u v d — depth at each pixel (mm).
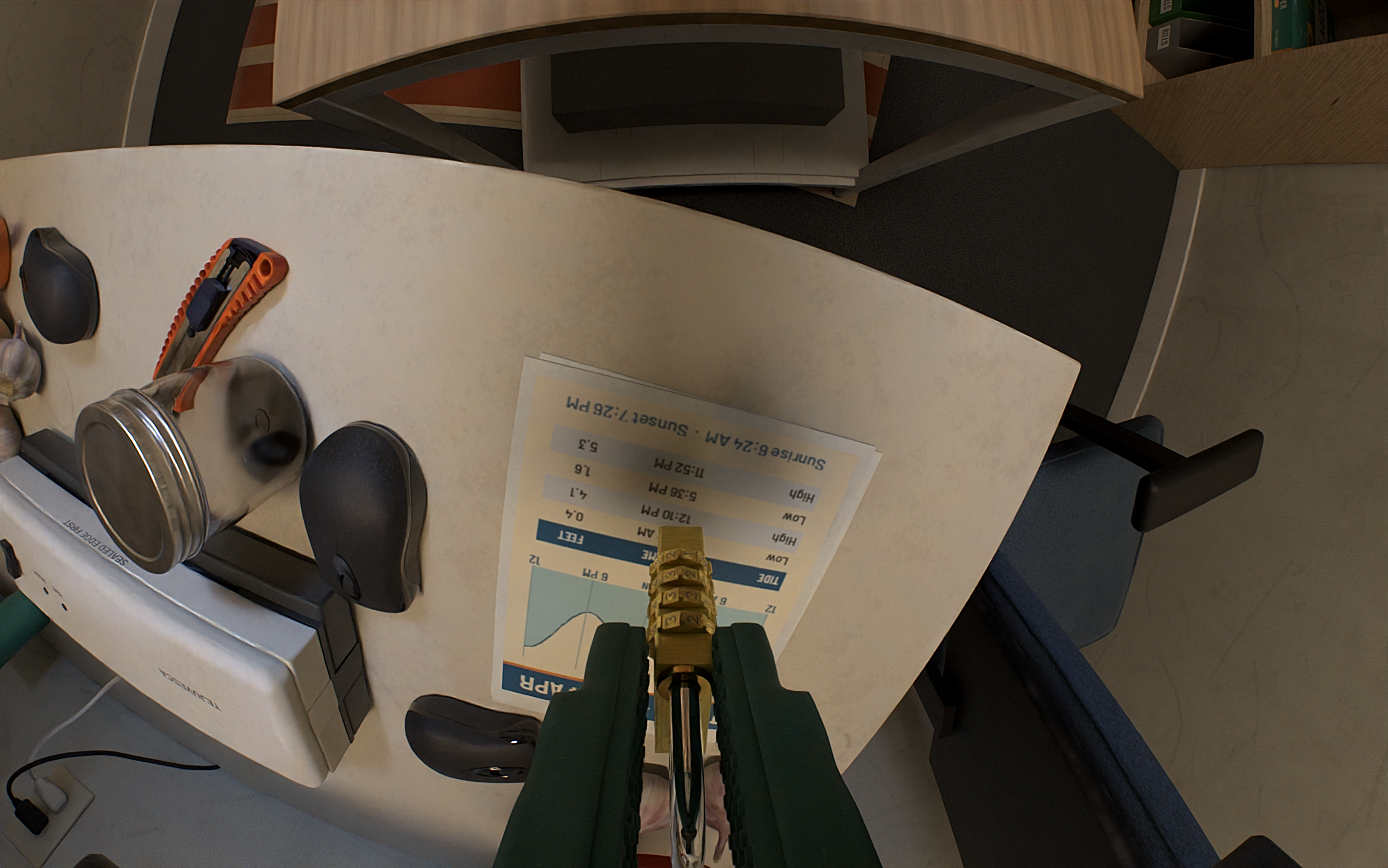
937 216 842
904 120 773
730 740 66
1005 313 913
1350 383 375
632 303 180
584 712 65
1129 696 730
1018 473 213
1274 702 403
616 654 82
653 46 519
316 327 174
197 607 158
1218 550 627
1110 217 831
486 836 330
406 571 201
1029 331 928
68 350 159
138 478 99
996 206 832
